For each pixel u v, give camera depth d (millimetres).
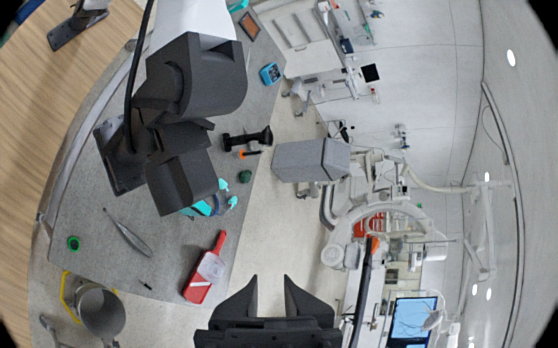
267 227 2747
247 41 1014
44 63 280
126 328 1175
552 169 809
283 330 110
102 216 476
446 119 3393
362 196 4125
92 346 880
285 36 2493
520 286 1145
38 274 707
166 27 153
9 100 206
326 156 2552
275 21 2317
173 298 632
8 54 158
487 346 1412
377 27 2409
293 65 2876
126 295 1251
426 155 4440
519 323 873
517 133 1543
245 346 105
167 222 653
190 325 1675
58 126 353
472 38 1872
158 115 170
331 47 2498
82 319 734
